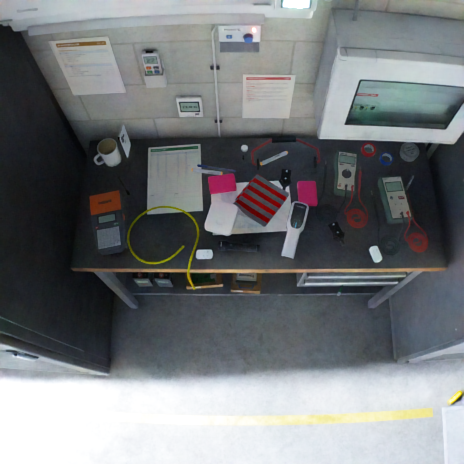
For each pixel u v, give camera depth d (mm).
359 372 2274
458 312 1549
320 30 1249
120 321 2388
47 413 2199
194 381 2269
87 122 1685
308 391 2243
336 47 1128
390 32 1128
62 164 1598
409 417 2178
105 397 2236
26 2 899
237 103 1591
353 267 1572
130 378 2274
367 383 2252
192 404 2225
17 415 2191
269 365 2297
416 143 1765
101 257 1594
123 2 924
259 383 2263
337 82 1192
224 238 1617
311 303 2417
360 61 1108
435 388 2229
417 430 2151
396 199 1623
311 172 1714
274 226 1631
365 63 1115
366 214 1647
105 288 2162
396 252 1587
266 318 2389
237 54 1354
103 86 1484
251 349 2329
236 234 1622
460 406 2185
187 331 2367
